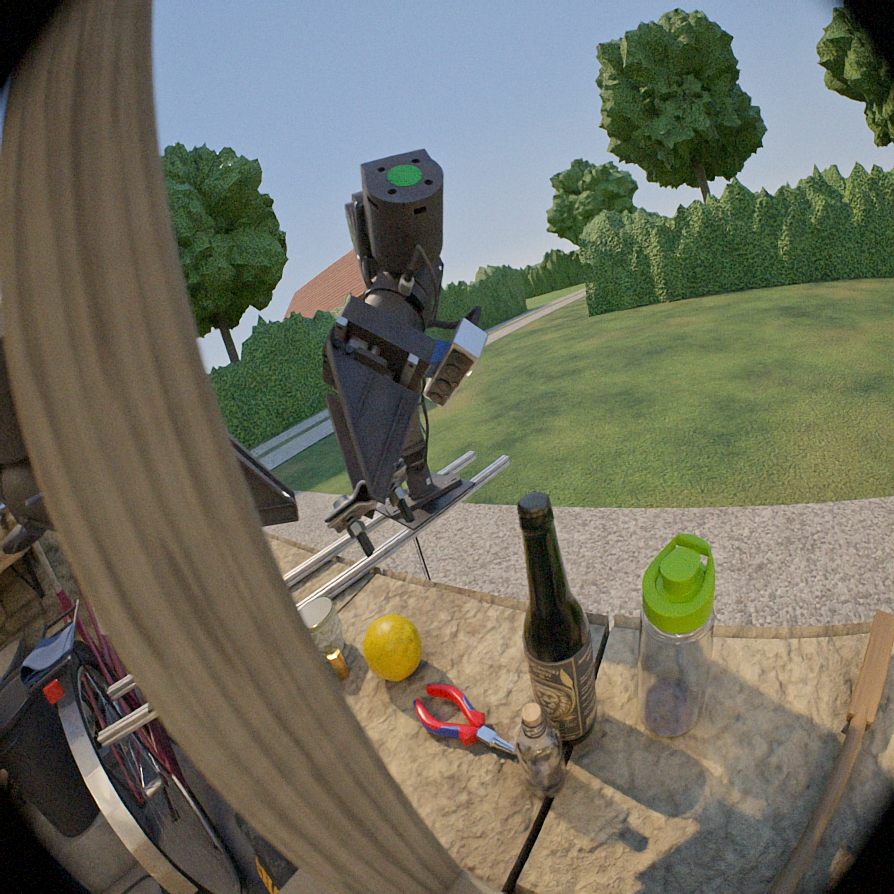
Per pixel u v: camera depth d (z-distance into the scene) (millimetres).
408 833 87
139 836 288
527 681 383
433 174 240
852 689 178
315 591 688
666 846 180
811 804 131
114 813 280
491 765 305
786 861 109
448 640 481
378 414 244
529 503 252
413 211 233
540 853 217
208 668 53
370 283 292
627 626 406
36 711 450
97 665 602
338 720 74
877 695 133
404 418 250
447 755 328
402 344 249
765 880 108
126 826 282
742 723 233
